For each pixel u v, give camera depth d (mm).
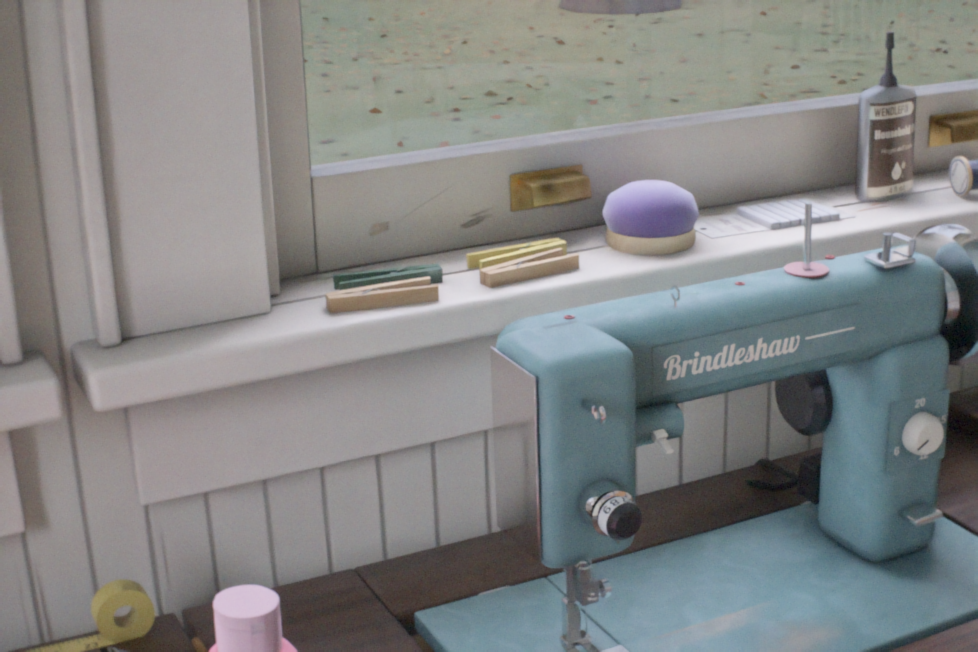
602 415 800
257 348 936
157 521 1008
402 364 1043
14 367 899
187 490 993
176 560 1023
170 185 926
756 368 908
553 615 960
